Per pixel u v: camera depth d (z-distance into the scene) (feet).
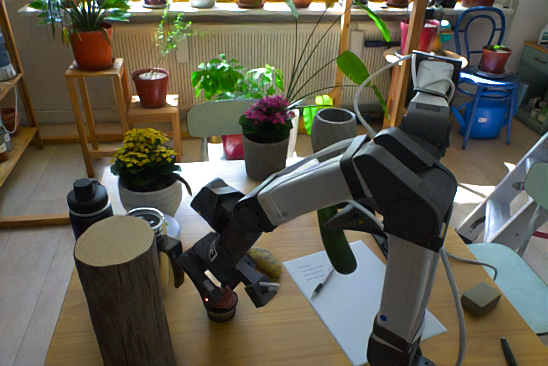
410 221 1.725
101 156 8.722
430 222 1.681
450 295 3.118
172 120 8.516
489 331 2.866
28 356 5.495
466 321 2.929
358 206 2.520
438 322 2.915
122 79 8.699
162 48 9.961
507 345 2.739
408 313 2.032
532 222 4.760
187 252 2.648
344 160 1.811
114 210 3.836
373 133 2.710
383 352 2.186
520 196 8.799
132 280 1.954
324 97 8.547
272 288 2.501
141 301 2.033
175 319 2.877
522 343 2.795
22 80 9.004
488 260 4.871
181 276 2.807
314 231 3.672
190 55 10.132
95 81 10.553
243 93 8.693
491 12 10.310
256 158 4.148
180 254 2.733
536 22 11.362
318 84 10.954
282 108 4.231
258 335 2.790
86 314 2.891
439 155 2.436
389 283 2.010
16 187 8.574
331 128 4.106
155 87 8.276
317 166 2.004
